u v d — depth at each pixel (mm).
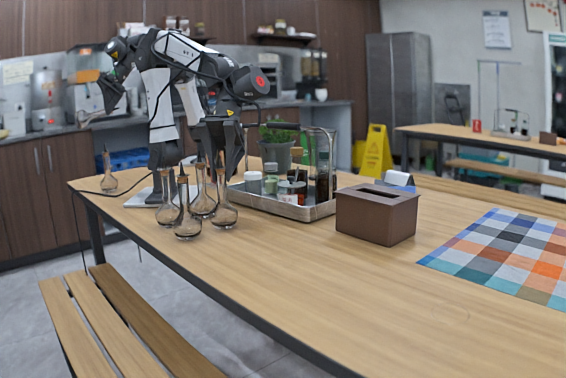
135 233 821
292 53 4222
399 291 534
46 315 1810
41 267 2393
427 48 4615
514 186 3211
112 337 952
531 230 699
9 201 2194
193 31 3440
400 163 5261
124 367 833
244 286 582
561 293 448
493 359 355
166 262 708
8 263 2311
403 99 4778
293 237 764
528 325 399
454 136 2284
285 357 1522
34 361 1426
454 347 392
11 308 1845
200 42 3512
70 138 2395
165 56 980
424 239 712
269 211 907
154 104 991
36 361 1428
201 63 831
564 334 358
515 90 3851
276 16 3992
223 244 745
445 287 529
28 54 2556
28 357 1447
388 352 404
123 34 2907
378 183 1034
